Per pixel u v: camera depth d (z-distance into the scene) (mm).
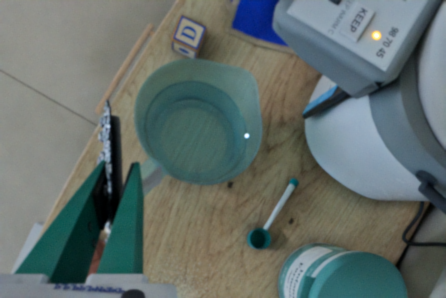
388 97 321
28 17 934
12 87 960
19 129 992
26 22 935
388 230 645
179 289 519
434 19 301
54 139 1039
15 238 1047
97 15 1012
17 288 93
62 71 1008
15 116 980
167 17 440
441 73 307
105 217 174
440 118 321
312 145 517
